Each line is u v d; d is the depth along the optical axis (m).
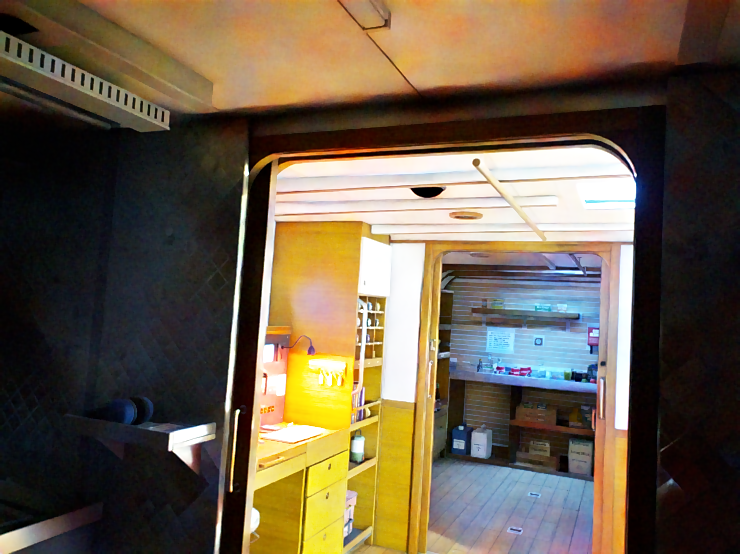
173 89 1.318
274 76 1.400
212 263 1.703
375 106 1.560
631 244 3.346
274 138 1.673
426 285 3.820
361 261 3.508
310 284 3.629
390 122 1.542
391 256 3.930
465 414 6.899
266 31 1.174
